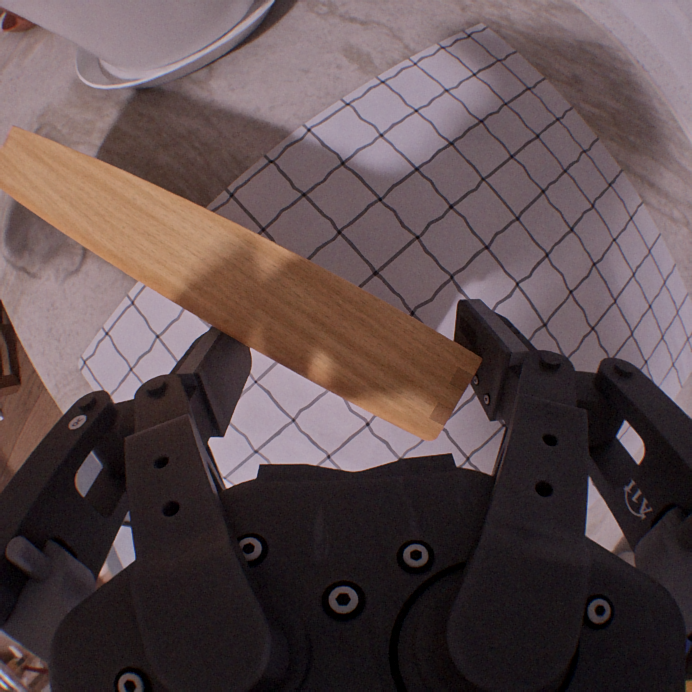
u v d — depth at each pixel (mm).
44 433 722
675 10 79
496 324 82
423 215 141
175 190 142
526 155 139
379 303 83
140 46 103
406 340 83
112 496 59
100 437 57
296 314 83
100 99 136
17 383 692
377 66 136
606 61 131
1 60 126
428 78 136
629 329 145
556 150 138
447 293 144
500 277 143
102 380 148
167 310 145
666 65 124
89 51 98
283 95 138
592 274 143
